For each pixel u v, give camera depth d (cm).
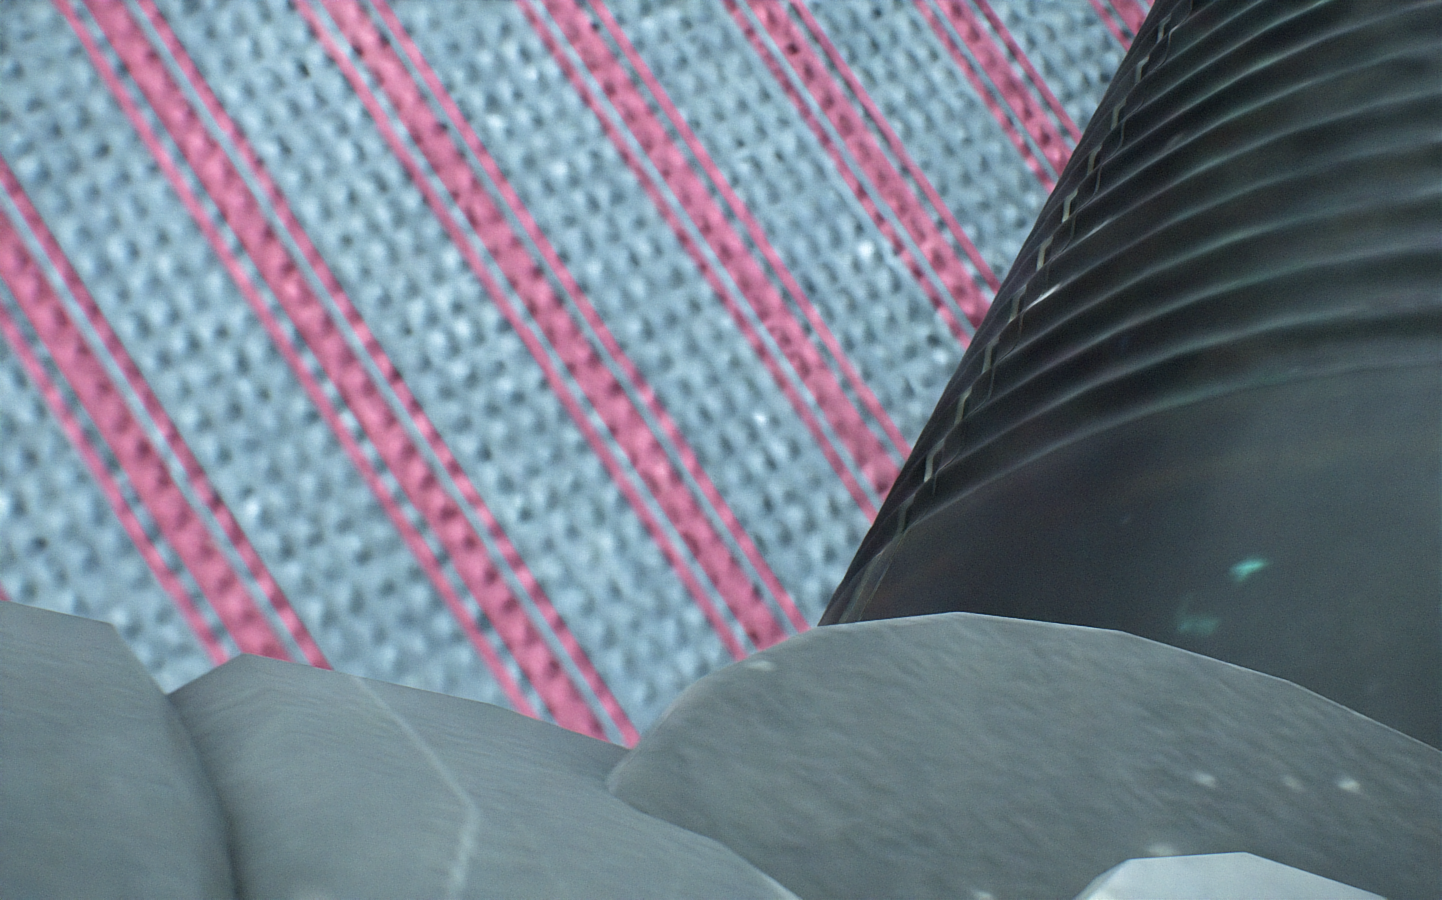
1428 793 5.0
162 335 19.6
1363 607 11.9
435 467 20.1
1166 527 12.8
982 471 14.5
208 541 19.1
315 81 21.0
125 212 19.9
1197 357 13.7
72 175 19.8
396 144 21.1
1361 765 5.0
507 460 20.4
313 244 20.4
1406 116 14.2
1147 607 12.5
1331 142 14.4
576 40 22.2
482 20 21.9
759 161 22.4
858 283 22.4
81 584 18.6
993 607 13.2
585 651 20.0
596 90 22.1
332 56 21.1
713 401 21.3
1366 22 15.1
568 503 20.4
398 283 20.6
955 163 23.3
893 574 14.3
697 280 21.7
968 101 23.6
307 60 21.0
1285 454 12.7
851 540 21.4
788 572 21.0
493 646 19.7
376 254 20.6
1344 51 15.0
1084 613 12.7
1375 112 14.4
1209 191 14.9
